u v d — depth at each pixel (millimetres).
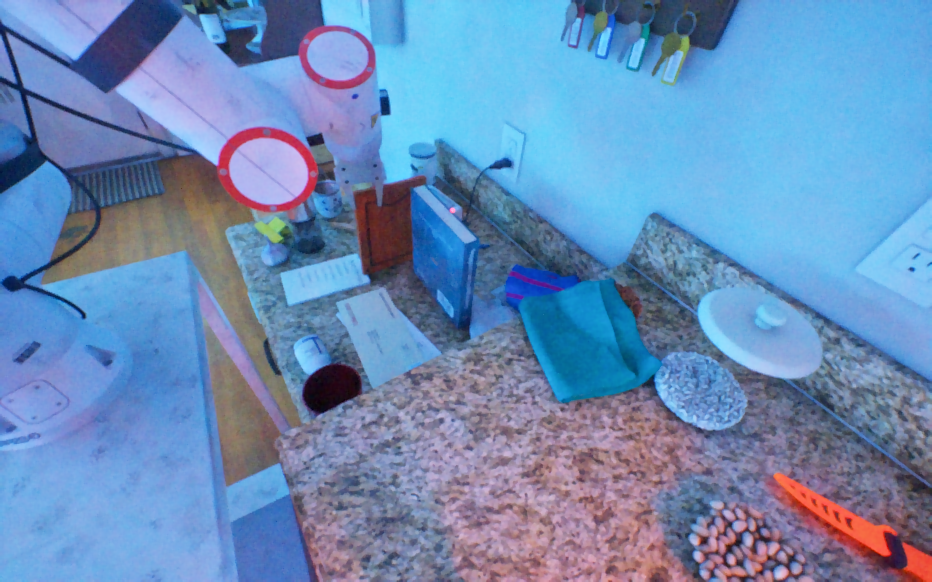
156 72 268
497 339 566
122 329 505
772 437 484
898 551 385
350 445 449
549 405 497
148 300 541
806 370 375
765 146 482
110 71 260
